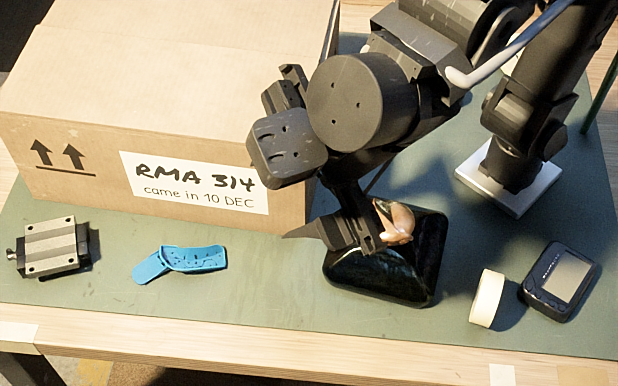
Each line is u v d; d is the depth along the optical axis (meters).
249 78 0.677
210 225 0.758
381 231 0.553
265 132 0.466
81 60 0.694
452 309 0.695
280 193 0.687
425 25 0.447
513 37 0.865
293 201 0.694
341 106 0.428
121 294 0.706
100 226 0.757
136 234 0.751
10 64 2.165
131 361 0.689
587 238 0.746
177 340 0.679
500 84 0.670
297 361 0.665
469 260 0.730
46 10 2.326
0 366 0.858
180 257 0.727
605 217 0.763
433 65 0.431
